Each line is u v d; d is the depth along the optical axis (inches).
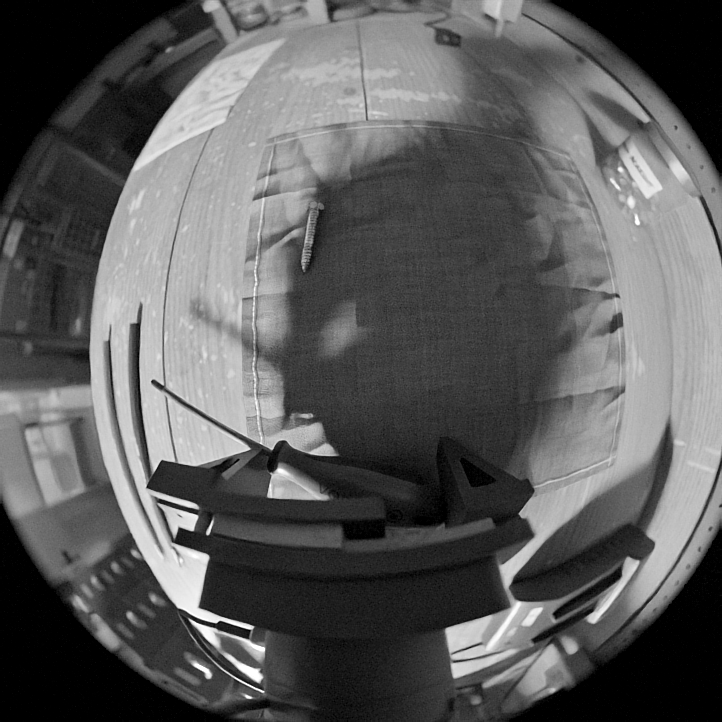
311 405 5.25
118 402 5.84
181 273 5.68
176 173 5.92
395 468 4.54
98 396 5.98
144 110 29.19
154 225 5.88
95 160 14.61
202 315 5.57
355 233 5.31
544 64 4.58
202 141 5.90
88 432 47.01
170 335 5.65
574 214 4.92
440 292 5.16
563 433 4.83
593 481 4.72
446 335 5.13
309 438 5.21
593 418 4.78
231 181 5.66
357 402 5.20
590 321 4.87
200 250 5.64
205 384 5.53
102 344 5.58
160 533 5.67
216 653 7.92
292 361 5.32
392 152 5.32
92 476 47.20
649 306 4.64
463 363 5.07
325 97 5.57
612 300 4.79
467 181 5.15
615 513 4.51
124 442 5.81
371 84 5.49
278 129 5.63
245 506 2.33
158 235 5.84
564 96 4.87
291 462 4.26
